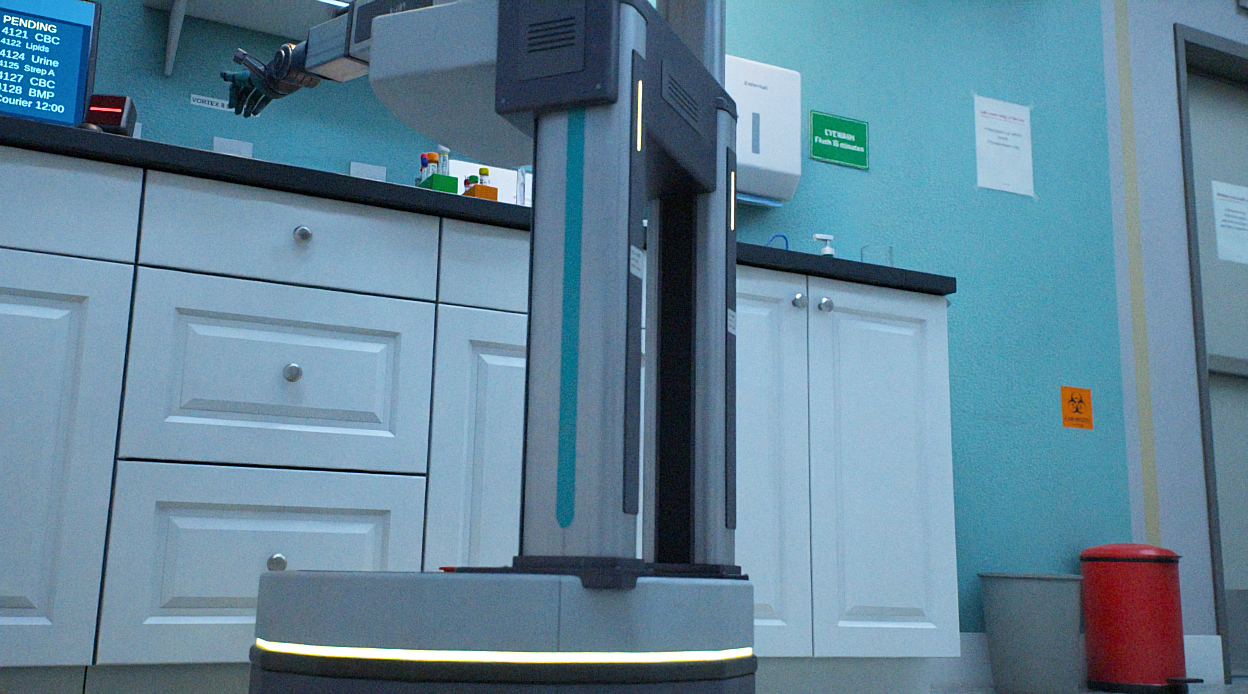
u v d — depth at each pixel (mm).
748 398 2397
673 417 1689
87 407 1854
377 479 2034
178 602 1870
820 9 3473
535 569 1332
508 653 1283
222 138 2638
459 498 2093
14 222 1852
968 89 3683
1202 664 3702
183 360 1934
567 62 1427
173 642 1855
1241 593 4064
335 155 2751
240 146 2653
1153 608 3309
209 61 2659
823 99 3425
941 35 3669
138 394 1889
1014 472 3514
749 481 2366
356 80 2804
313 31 2129
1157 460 3782
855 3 3536
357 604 1322
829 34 3473
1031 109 3790
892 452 2536
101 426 1859
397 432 2062
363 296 2075
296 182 2028
